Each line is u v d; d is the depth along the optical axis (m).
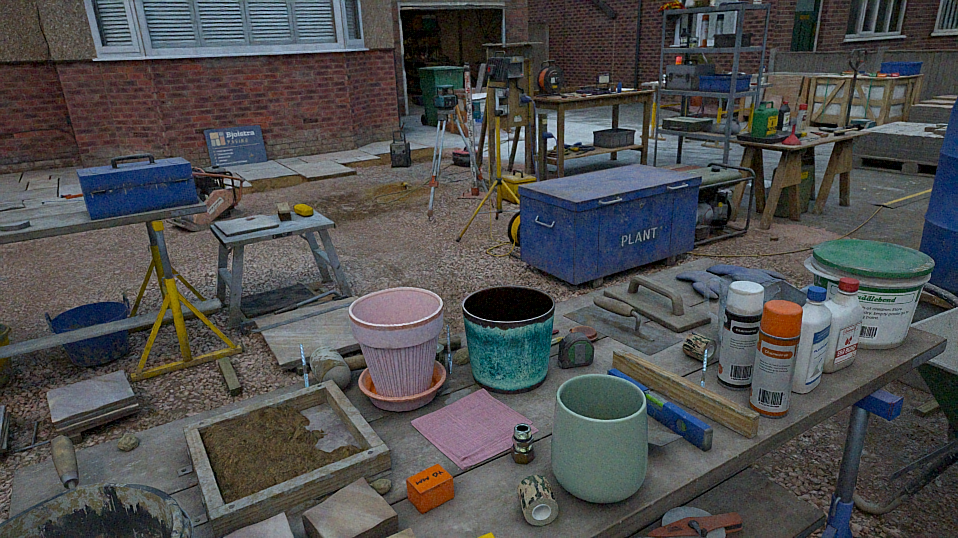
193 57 7.332
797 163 4.697
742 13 5.473
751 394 1.158
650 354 1.373
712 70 6.184
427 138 9.908
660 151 8.086
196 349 3.221
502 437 1.101
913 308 1.338
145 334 3.415
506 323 1.166
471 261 4.337
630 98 6.833
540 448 1.075
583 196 3.598
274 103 8.026
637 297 1.632
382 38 8.973
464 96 9.609
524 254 4.048
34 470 1.071
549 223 3.744
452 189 6.466
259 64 7.795
